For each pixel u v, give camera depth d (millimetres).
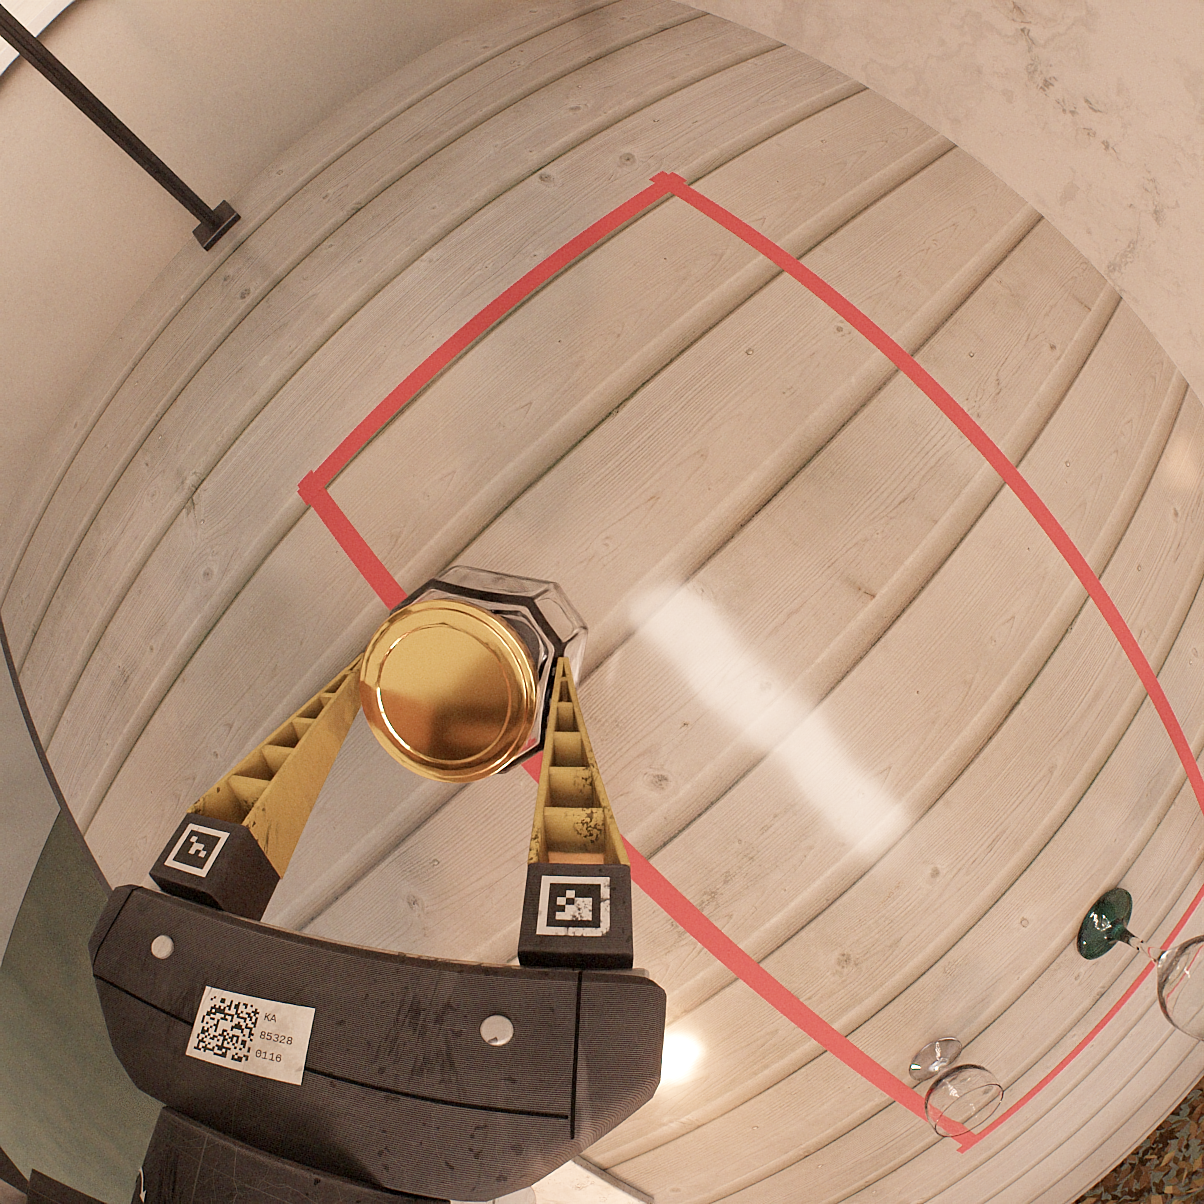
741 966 330
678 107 407
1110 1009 270
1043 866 307
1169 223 227
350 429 401
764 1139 304
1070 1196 210
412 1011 71
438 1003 73
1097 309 342
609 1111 59
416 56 571
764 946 330
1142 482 325
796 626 351
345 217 432
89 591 426
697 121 402
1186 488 316
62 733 418
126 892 80
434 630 175
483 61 446
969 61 270
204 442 421
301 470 403
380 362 405
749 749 347
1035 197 346
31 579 446
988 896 312
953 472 348
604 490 374
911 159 377
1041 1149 248
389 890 362
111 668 413
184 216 542
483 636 174
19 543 458
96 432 449
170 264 465
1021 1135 260
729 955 332
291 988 71
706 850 342
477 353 395
